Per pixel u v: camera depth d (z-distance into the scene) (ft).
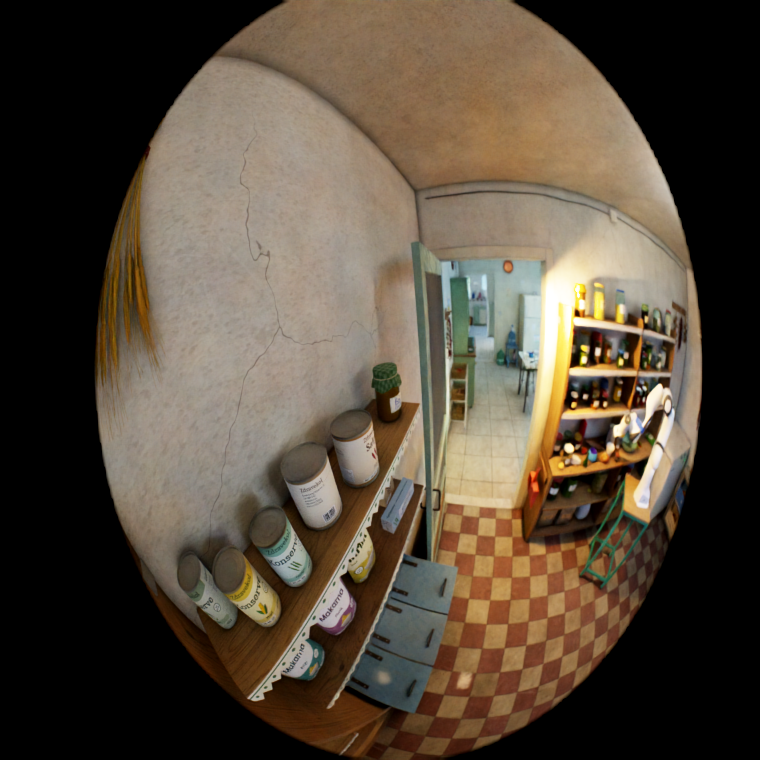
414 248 2.122
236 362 0.944
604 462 2.923
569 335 3.198
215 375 0.796
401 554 1.875
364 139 2.068
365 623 1.182
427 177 3.663
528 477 4.844
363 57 0.756
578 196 2.565
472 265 16.387
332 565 0.863
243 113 0.499
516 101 1.082
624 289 2.470
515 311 15.881
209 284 0.709
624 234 1.969
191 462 0.579
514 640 2.041
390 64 0.896
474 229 4.135
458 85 1.141
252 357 1.063
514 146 2.061
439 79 1.095
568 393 4.098
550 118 1.035
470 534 5.434
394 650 1.801
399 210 3.401
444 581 2.889
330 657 0.810
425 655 1.665
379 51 0.708
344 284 2.006
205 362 0.727
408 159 2.917
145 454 0.252
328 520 1.082
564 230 3.108
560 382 3.720
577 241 3.002
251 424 1.044
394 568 1.717
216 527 0.647
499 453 8.305
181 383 0.563
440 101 1.464
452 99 1.399
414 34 0.508
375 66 0.902
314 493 1.000
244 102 0.445
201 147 0.327
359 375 2.339
